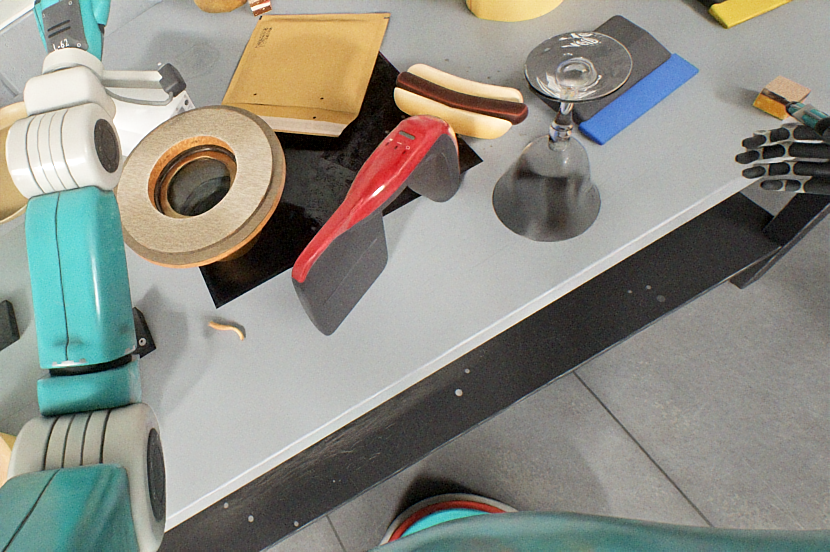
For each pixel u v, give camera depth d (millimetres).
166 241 579
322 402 563
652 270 1118
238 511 1174
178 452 591
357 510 1289
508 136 632
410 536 103
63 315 343
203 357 634
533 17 696
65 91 372
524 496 1192
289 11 863
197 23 929
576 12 679
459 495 1162
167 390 630
